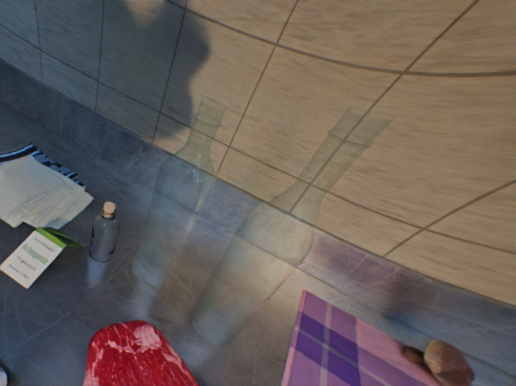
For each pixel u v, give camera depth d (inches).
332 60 16.39
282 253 22.38
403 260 19.30
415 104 15.97
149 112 22.83
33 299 15.13
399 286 19.69
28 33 25.13
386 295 20.30
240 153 20.80
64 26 23.16
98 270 17.47
